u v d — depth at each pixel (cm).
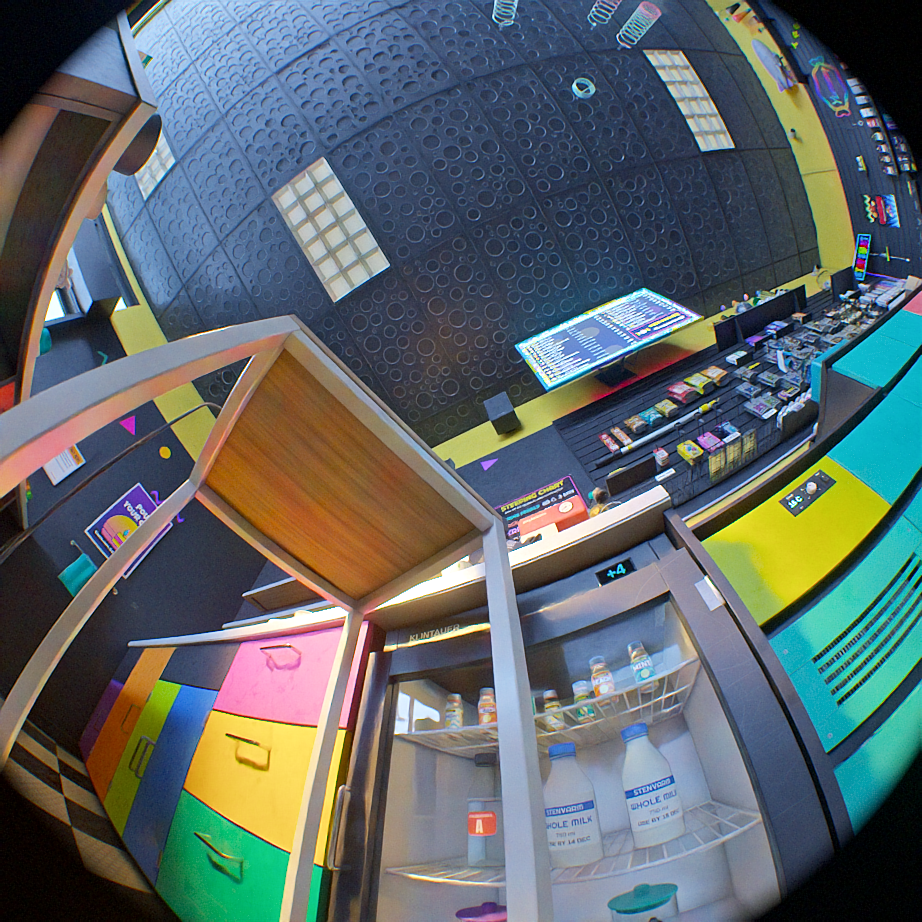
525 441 210.7
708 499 96.3
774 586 30.5
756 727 14.5
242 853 16.6
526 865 9.1
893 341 30.3
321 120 146.3
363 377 254.2
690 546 37.0
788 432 85.9
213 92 107.6
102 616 102.5
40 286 21.8
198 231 181.3
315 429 38.7
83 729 49.5
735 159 133.3
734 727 16.6
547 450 188.2
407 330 235.6
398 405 265.6
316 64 113.9
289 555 49.8
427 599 54.8
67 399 7.6
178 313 216.2
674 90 112.1
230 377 250.8
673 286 207.2
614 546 48.4
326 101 136.8
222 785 29.7
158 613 143.5
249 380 33.0
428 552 48.5
